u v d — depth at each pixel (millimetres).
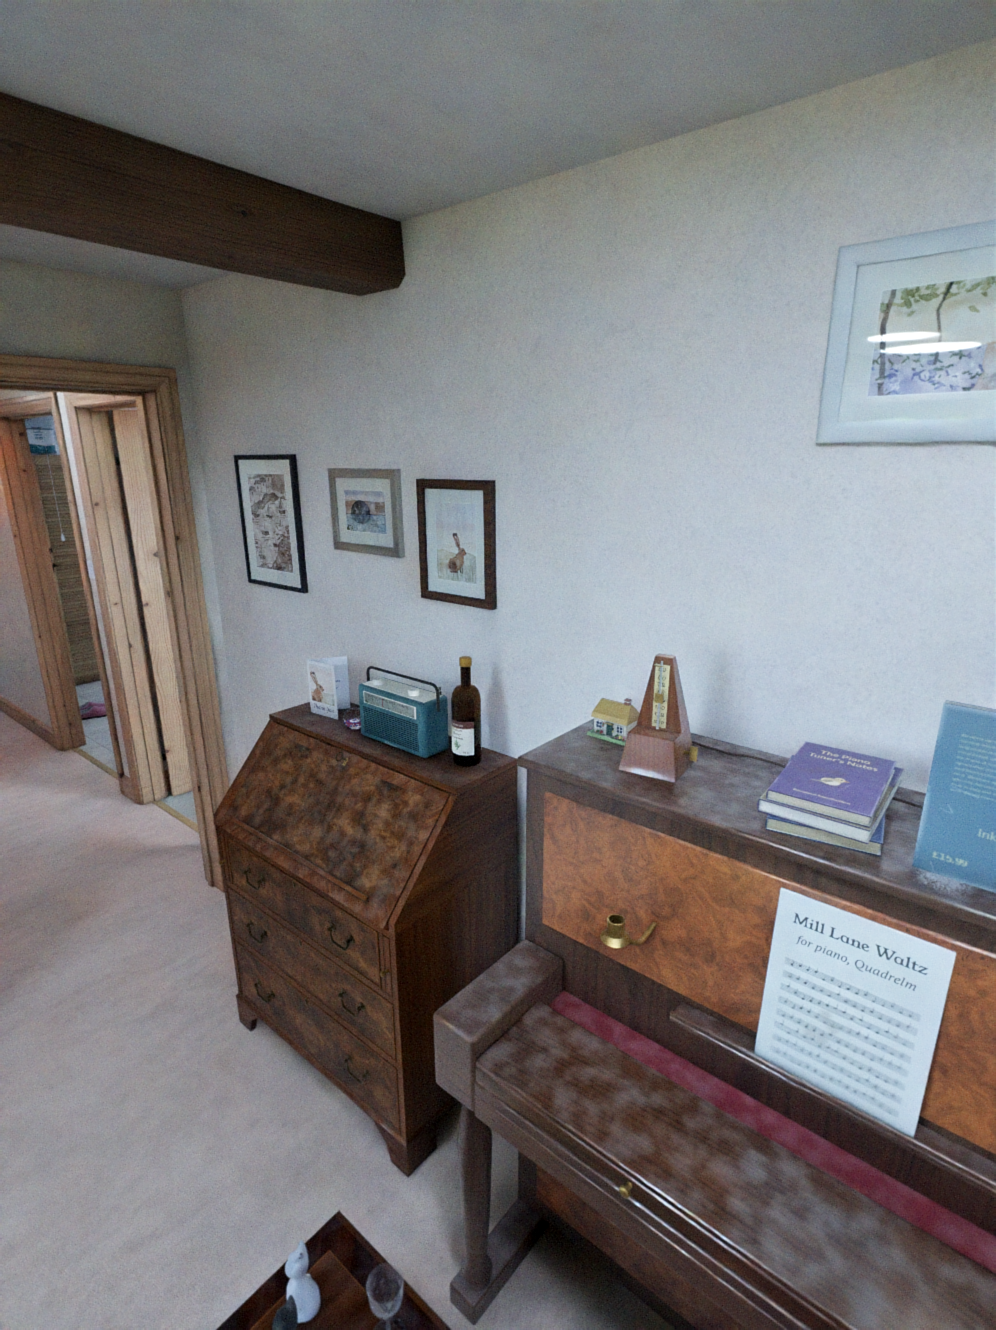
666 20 928
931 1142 1003
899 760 1263
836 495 1231
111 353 2291
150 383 2387
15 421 3928
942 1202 1037
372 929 1659
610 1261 1531
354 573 2152
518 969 1404
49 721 4518
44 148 1154
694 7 901
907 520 1170
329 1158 1866
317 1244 1122
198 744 2824
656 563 1486
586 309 1457
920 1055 982
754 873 1105
